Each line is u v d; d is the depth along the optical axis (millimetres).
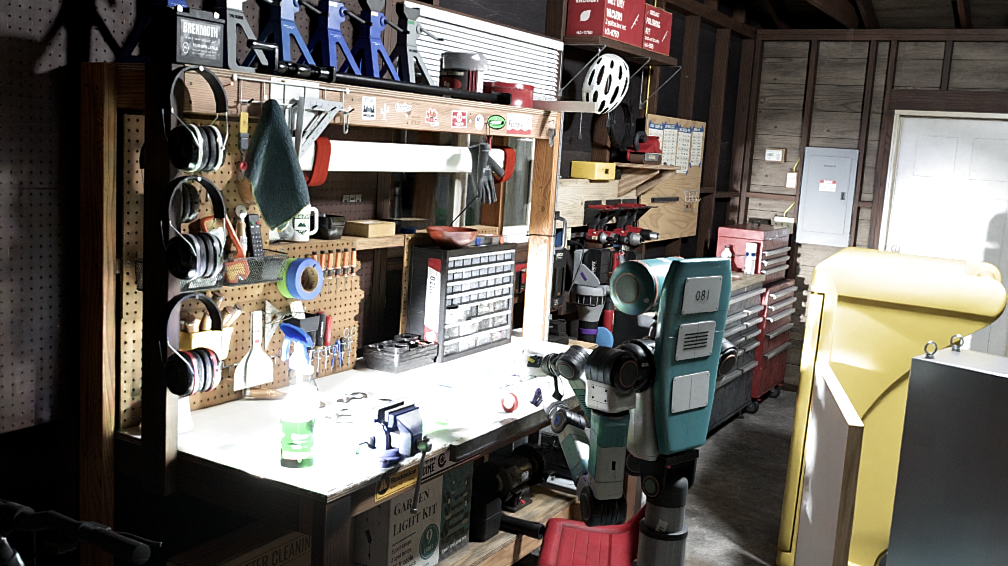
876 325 3813
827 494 3248
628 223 5361
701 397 2394
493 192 3408
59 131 2367
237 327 2797
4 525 1645
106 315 2414
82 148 2387
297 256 2978
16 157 2278
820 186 6970
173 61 2217
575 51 4863
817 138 7042
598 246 5196
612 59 4492
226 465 2284
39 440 2532
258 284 2840
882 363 3818
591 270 4830
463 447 2572
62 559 2598
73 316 2464
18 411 2365
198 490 2345
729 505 4775
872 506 3906
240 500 2275
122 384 2475
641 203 5589
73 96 2386
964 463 2722
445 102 3162
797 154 7123
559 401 2689
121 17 2475
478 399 3004
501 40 4045
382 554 2956
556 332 4573
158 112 2240
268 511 2232
